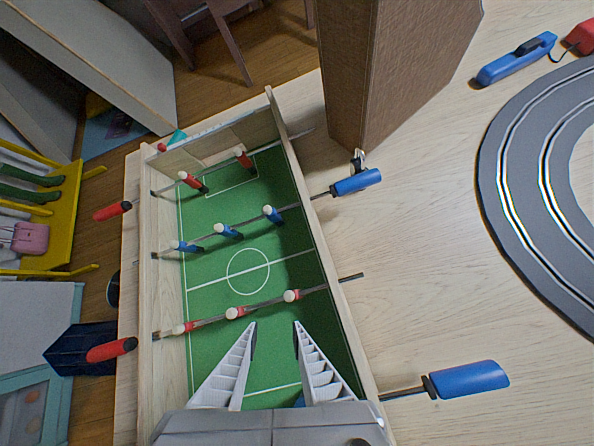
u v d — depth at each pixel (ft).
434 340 1.024
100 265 4.073
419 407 0.961
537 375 0.900
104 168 4.893
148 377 0.967
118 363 1.398
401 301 1.109
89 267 3.953
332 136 1.486
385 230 1.241
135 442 1.217
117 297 3.422
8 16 3.143
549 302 0.953
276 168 1.454
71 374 3.168
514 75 1.342
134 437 1.227
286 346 1.088
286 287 1.183
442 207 1.203
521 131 1.201
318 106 1.661
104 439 3.022
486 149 1.218
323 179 1.448
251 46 5.057
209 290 1.293
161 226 1.362
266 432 0.201
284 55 4.658
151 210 1.328
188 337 1.233
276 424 0.210
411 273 1.138
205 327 1.226
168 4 5.017
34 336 3.143
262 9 5.042
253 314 1.181
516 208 1.089
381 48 0.766
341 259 1.252
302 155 1.553
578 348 0.895
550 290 0.956
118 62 4.183
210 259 1.359
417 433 0.936
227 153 1.719
